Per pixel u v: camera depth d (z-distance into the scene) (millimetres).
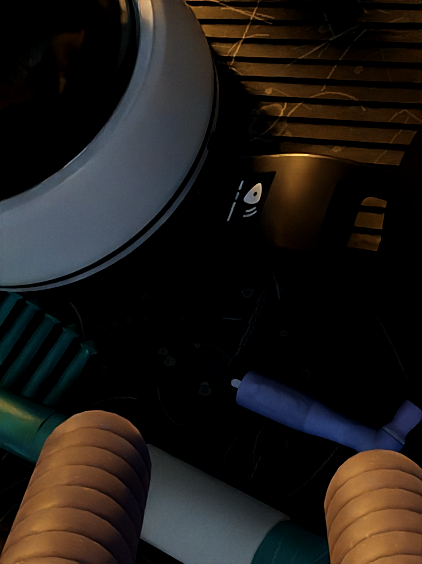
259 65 401
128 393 376
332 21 395
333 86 387
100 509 154
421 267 267
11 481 382
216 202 368
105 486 160
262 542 319
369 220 364
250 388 346
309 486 344
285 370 358
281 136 387
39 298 398
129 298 388
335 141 380
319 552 315
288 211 341
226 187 367
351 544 160
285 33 401
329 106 385
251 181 359
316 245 333
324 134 381
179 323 379
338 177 338
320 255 332
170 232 392
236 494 332
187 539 327
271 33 403
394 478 172
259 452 353
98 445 171
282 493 345
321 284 363
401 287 277
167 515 331
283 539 318
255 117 395
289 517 329
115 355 384
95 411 183
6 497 381
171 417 368
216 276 379
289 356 360
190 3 422
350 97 382
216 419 362
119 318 387
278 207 344
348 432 334
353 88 384
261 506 329
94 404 380
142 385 376
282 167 350
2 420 368
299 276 367
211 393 366
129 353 382
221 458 356
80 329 393
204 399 365
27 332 399
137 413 373
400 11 387
